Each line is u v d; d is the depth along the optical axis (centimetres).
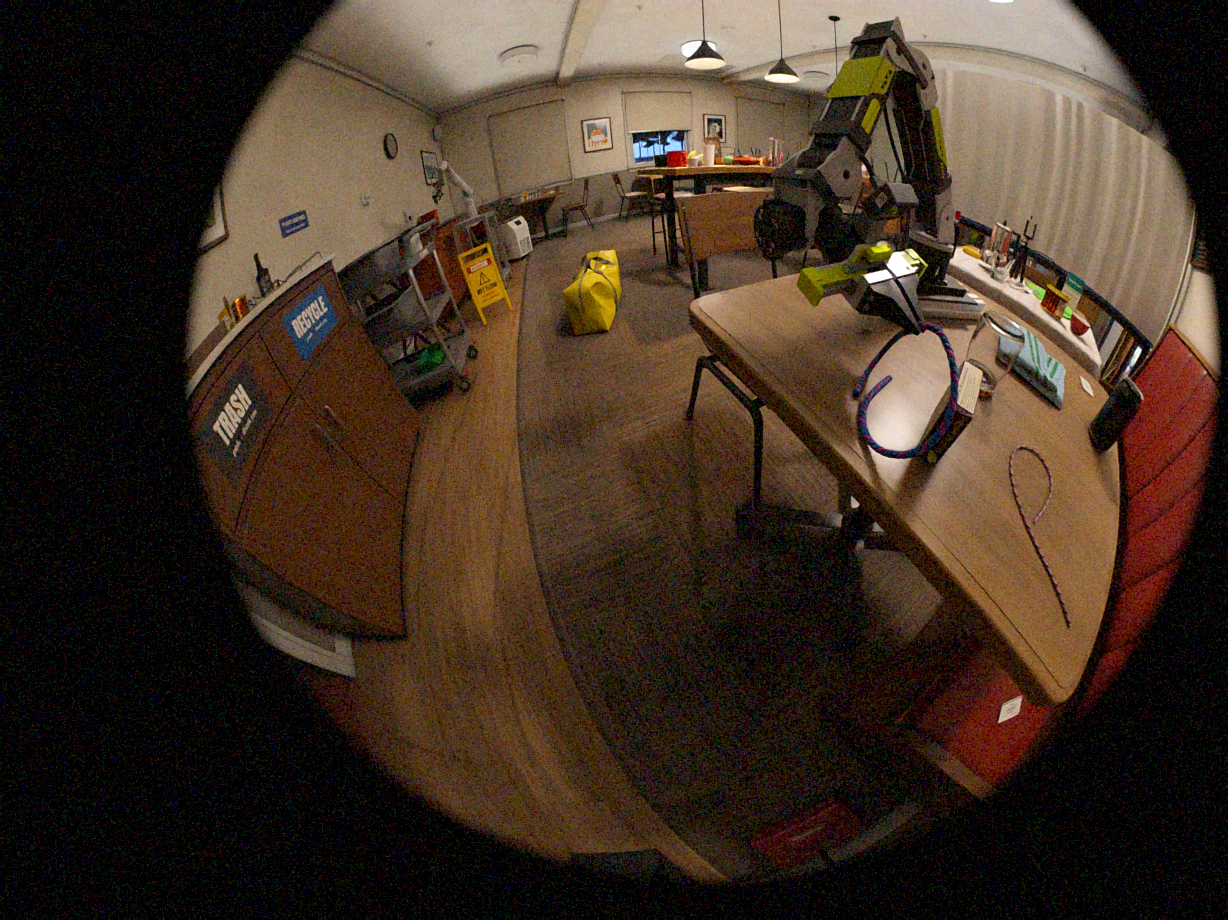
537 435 118.8
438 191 181.1
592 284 164.6
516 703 35.1
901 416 27.3
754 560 78.9
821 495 94.7
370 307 104.9
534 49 160.0
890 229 129.5
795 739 31.8
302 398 32.7
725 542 84.3
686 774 24.3
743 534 86.1
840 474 24.8
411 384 115.4
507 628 55.2
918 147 28.9
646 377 147.5
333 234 74.0
